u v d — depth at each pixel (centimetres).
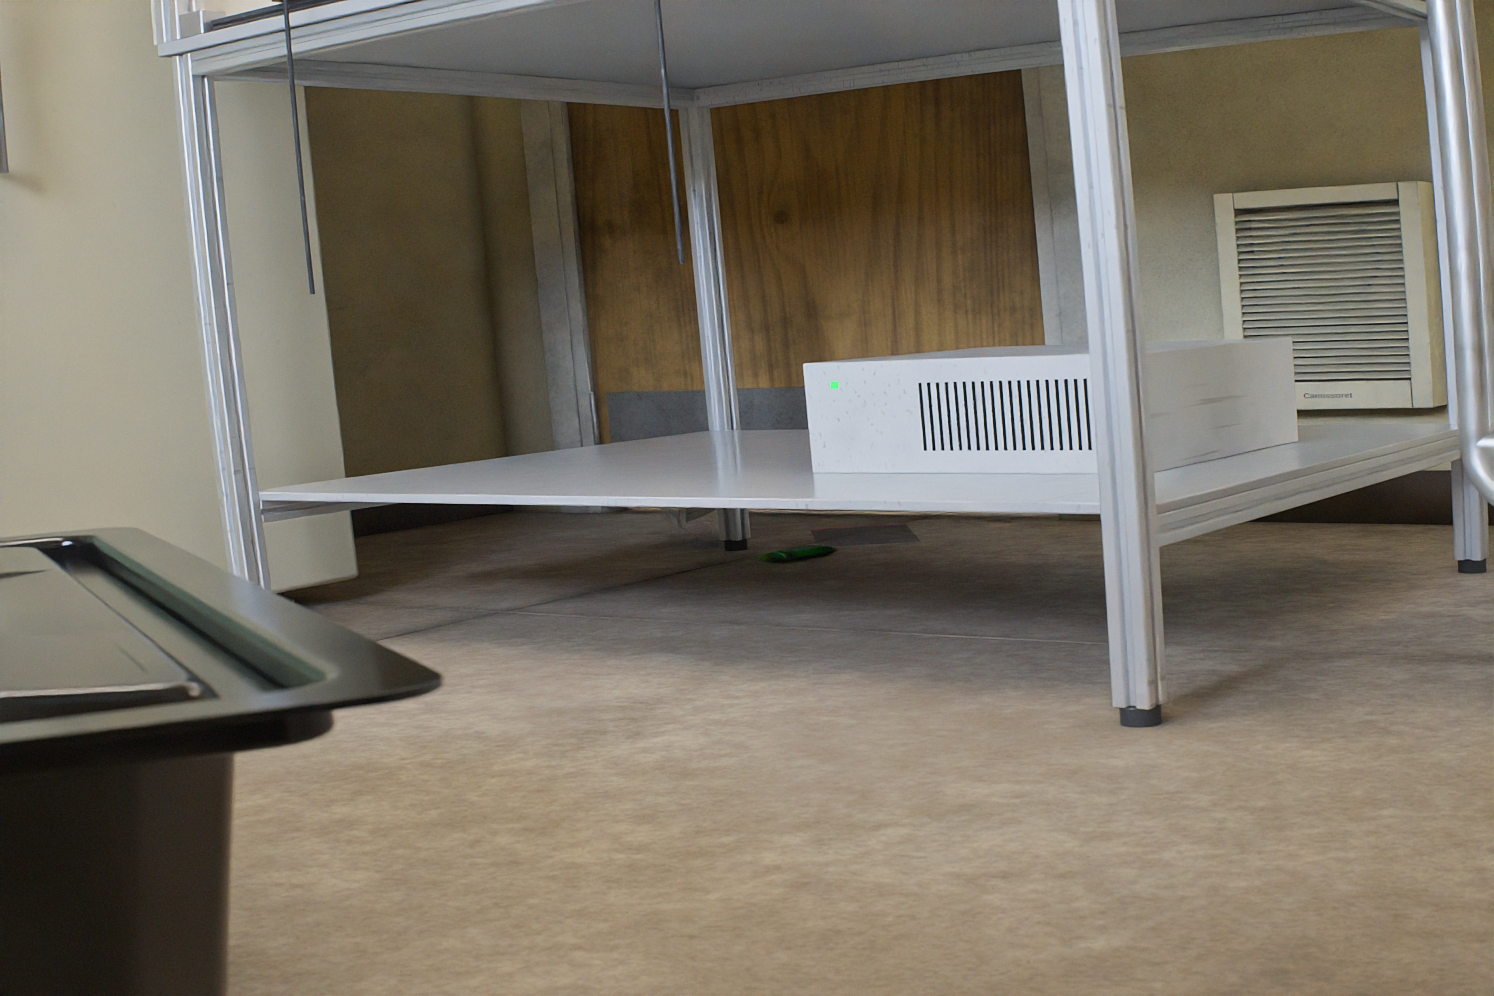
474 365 366.4
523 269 363.4
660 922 113.4
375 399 346.1
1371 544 259.9
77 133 220.3
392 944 111.3
